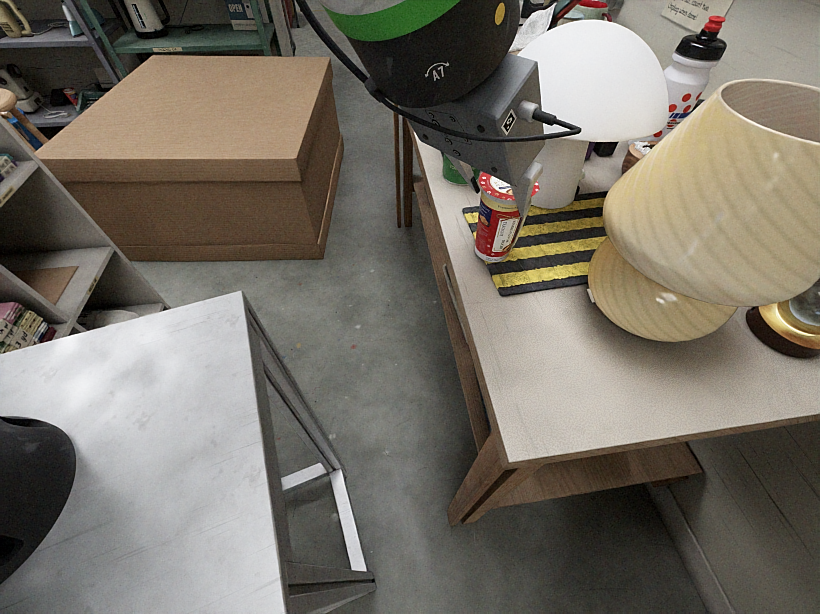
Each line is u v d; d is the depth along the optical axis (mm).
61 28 2120
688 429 356
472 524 1072
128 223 1548
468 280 475
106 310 1347
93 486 310
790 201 248
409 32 172
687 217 285
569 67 395
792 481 726
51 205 1076
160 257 1701
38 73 2439
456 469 1167
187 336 406
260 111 1585
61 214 1103
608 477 903
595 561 1022
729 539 881
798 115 305
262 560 280
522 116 236
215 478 316
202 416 350
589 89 387
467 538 1050
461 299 462
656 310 358
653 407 370
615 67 387
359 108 2778
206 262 1725
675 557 1031
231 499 306
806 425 691
